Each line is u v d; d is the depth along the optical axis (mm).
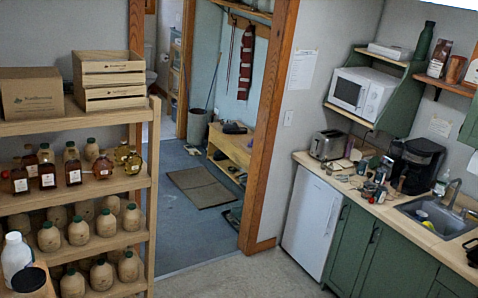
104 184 1829
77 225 1888
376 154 3108
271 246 3392
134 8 1927
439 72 2483
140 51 2035
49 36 1795
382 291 2524
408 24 2752
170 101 5611
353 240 2669
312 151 2975
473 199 2538
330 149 2901
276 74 2617
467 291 2051
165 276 2955
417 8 2681
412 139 2672
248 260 3229
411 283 2335
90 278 2119
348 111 2813
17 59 1765
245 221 3193
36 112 1541
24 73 1519
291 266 3229
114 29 1935
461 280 2069
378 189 2477
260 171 2928
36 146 1974
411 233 2261
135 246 2575
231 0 4370
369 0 2786
